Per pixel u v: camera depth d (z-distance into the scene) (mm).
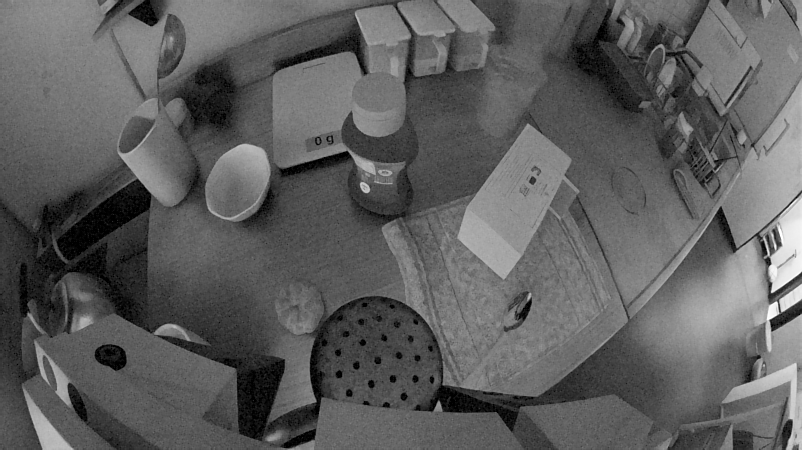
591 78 601
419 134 481
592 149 502
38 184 301
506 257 348
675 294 1285
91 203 438
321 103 476
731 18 418
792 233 937
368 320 111
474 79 544
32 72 146
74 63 234
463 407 99
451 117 500
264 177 419
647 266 413
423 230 412
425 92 520
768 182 893
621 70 549
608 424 55
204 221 406
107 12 203
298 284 341
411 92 518
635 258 418
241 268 383
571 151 494
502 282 390
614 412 61
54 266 433
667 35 757
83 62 251
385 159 305
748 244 1509
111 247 439
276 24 461
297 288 337
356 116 271
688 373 1085
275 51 490
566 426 57
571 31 683
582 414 62
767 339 818
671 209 468
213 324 350
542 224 426
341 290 381
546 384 342
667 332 1194
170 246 386
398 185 364
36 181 291
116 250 438
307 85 493
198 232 398
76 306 251
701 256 1402
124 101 383
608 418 58
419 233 408
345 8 494
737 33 420
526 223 334
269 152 457
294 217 416
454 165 461
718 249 1441
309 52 526
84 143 366
